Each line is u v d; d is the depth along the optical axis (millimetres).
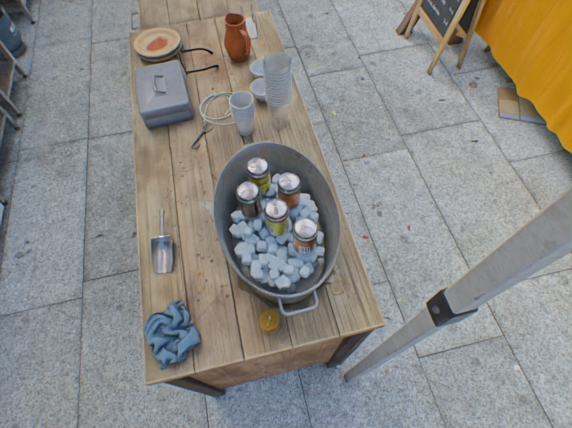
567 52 2095
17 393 1754
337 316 1029
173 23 1711
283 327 1017
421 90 2690
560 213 343
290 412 1688
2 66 2676
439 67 2807
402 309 1909
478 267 489
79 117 2633
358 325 1015
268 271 1029
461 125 2517
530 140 2438
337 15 3156
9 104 2545
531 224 381
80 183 2349
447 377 1746
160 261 1119
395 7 3194
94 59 2942
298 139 1346
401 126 2524
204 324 1026
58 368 1804
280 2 3268
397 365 1776
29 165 2429
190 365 974
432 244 2085
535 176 2296
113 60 2931
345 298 1053
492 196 2232
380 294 1951
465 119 2543
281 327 1017
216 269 1106
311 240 929
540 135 2457
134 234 2158
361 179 2315
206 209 1209
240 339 1005
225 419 1680
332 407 1694
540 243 375
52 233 2175
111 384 1763
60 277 2038
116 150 2476
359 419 1668
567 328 1843
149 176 1280
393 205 2217
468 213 2178
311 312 1036
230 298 1061
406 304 1921
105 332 1885
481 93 2661
